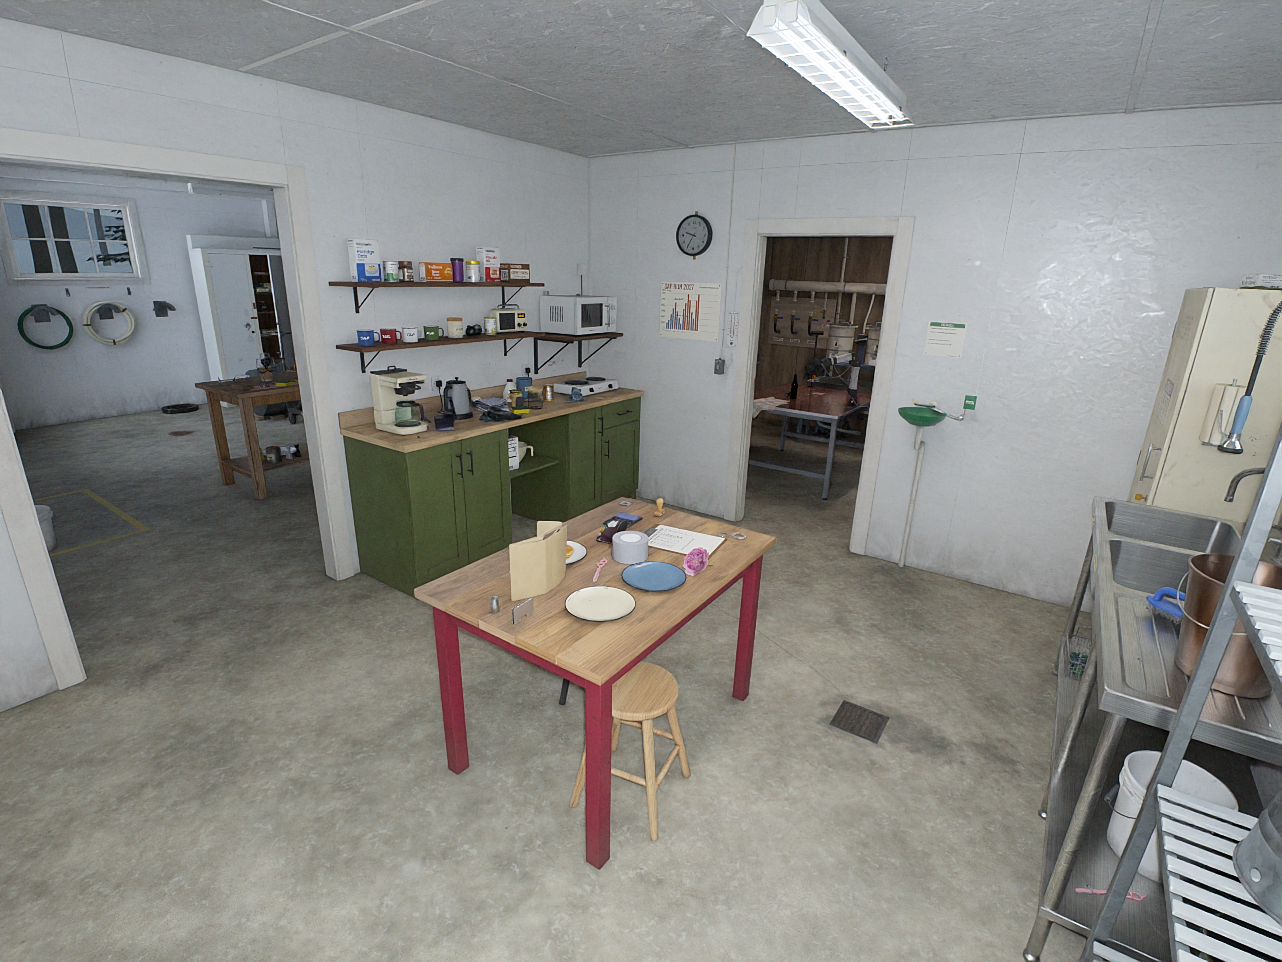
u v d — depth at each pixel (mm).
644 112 3318
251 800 2117
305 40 2336
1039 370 3384
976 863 1963
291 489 5131
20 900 1724
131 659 2850
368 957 1638
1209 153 2777
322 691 2691
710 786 2254
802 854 1988
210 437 6614
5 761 2220
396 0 1977
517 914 1771
